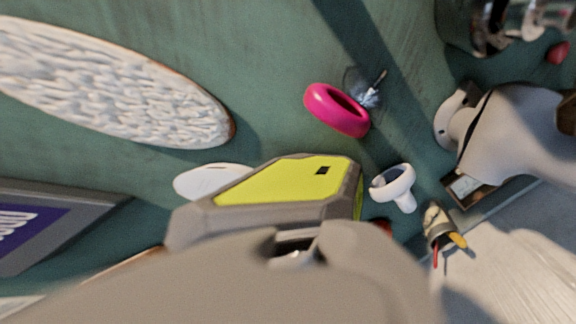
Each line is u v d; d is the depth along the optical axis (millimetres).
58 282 231
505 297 247
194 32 148
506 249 283
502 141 142
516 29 108
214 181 192
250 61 160
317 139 211
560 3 90
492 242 304
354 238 66
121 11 140
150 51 150
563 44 222
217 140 180
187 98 158
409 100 217
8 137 164
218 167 192
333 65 175
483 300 260
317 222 129
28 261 199
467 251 321
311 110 140
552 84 274
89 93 151
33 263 202
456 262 321
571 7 85
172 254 56
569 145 118
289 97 180
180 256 53
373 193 197
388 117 221
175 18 144
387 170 256
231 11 145
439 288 310
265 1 146
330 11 156
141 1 139
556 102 131
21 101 155
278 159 182
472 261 304
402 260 53
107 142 173
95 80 148
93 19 141
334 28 162
